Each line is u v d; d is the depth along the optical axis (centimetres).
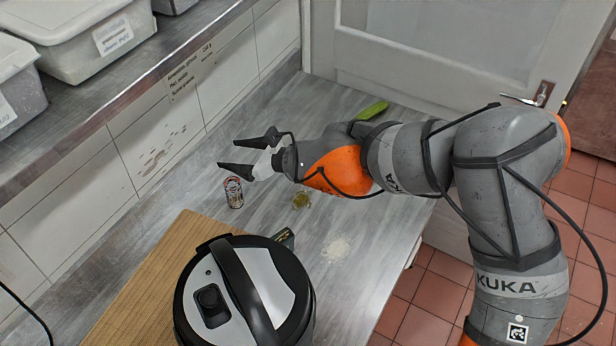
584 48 131.3
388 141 84.5
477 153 65.1
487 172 64.5
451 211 205.6
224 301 87.9
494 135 64.3
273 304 89.0
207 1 91.0
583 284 215.1
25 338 107.6
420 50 162.1
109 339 112.1
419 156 80.1
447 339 199.5
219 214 136.4
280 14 158.0
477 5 141.2
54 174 100.5
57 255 110.2
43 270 108.1
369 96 170.3
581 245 228.9
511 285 68.8
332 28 175.1
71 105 71.1
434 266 222.8
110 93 72.8
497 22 141.3
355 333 112.2
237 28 139.2
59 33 66.4
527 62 144.3
